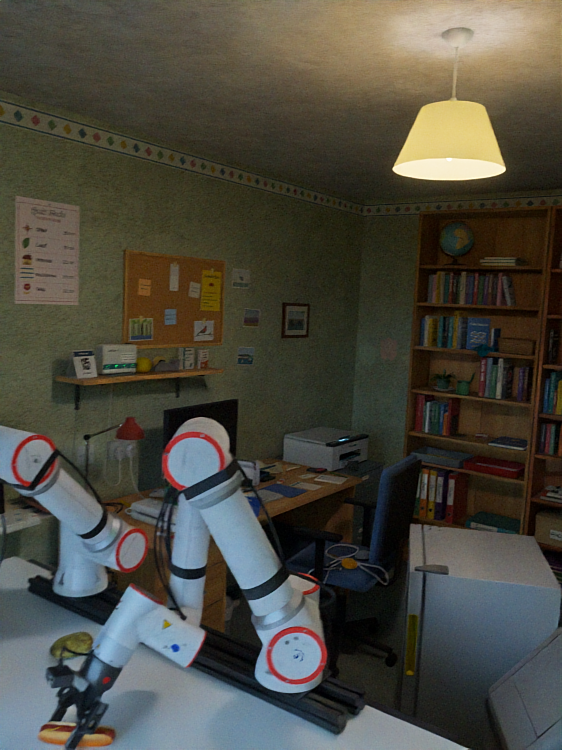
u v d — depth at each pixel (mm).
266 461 3994
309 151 3339
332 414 4752
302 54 2032
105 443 3130
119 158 3030
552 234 3782
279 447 4268
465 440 4193
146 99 2578
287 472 3761
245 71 2208
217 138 3157
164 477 3065
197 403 3610
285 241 4099
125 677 1544
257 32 1881
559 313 4055
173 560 1453
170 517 1462
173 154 3289
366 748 1337
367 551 3242
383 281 4768
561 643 1741
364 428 4929
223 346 3734
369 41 1908
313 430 4276
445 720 2141
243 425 3949
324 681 1494
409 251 4637
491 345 4193
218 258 3628
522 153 3170
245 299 3847
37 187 2715
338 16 1751
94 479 3100
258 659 1498
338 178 4025
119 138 3018
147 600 1349
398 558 3090
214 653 1589
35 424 2819
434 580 2104
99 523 1696
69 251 2862
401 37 1869
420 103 2466
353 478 3699
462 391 4179
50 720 1336
